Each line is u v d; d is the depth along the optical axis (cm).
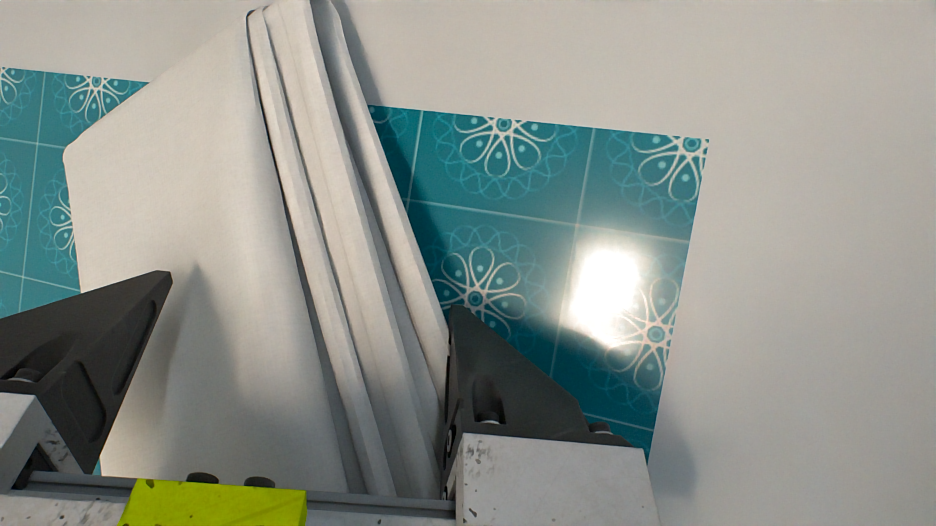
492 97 20.7
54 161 26.8
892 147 17.2
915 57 16.9
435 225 21.3
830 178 17.6
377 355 17.5
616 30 19.4
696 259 18.8
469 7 20.9
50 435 12.2
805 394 18.0
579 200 19.8
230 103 19.1
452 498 13.7
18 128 27.4
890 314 17.3
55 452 12.5
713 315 18.7
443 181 21.2
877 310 17.4
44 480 11.8
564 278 20.0
